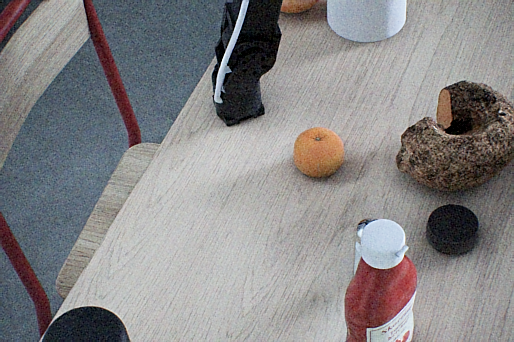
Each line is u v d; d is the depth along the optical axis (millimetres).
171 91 2468
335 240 1194
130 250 1203
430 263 1164
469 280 1145
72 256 1566
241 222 1221
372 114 1329
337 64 1398
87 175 2300
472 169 1186
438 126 1220
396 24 1422
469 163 1180
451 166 1179
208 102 1364
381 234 936
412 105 1336
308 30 1450
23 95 1447
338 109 1339
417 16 1455
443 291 1137
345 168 1269
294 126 1323
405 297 984
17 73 1419
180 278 1171
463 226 1166
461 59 1389
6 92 1395
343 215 1219
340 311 1128
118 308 1149
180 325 1128
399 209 1220
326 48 1421
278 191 1251
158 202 1251
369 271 951
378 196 1235
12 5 1370
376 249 925
